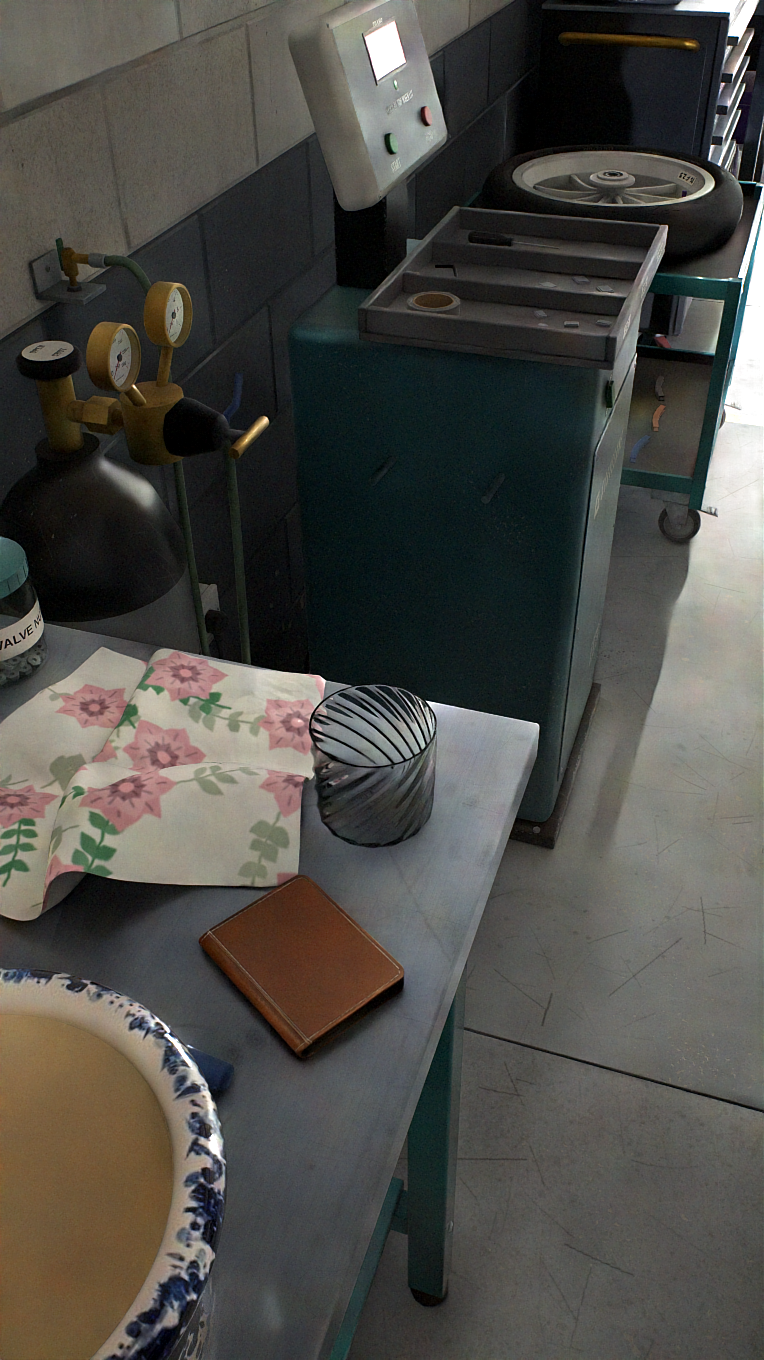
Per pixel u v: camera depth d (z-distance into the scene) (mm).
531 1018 1722
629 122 3046
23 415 1279
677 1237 1464
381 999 675
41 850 764
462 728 873
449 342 1478
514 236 1806
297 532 2172
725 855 1975
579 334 1415
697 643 2450
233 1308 546
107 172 1344
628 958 1806
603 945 1827
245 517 1924
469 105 2722
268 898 727
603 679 2357
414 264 1647
